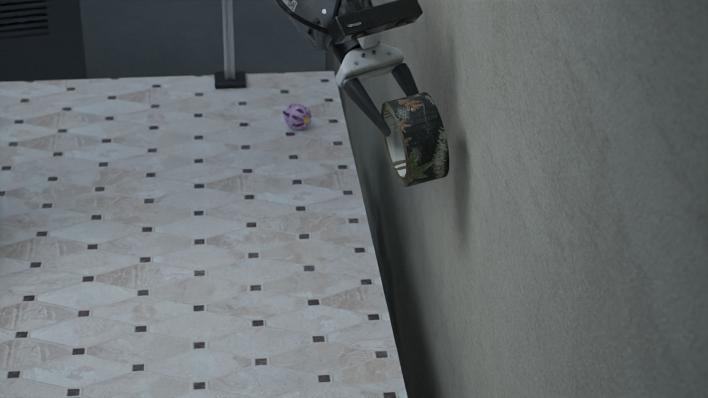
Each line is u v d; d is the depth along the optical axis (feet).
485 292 5.156
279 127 8.141
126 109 8.341
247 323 6.288
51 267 6.703
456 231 5.821
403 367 8.051
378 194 9.211
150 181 7.513
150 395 5.796
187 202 7.306
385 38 8.417
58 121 8.178
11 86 8.625
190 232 7.022
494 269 4.950
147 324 6.271
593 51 3.450
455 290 5.908
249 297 6.484
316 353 6.083
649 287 3.037
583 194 3.603
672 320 2.880
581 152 3.609
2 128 8.084
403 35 7.478
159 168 7.652
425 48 6.602
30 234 6.985
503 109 4.673
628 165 3.170
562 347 3.909
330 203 7.314
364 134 10.127
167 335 6.194
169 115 8.272
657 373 3.000
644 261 3.069
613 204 3.312
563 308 3.880
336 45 5.737
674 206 2.840
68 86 8.636
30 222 7.095
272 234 7.014
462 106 5.546
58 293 6.495
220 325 6.271
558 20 3.818
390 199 8.453
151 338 6.172
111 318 6.312
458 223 5.758
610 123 3.314
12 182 7.484
